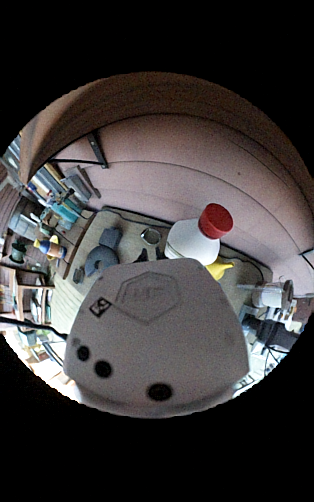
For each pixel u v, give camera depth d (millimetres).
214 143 66
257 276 232
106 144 114
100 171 205
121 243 331
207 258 122
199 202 196
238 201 135
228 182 109
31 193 562
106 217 375
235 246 268
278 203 58
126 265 84
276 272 213
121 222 358
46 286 949
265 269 231
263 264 251
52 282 1195
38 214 656
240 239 229
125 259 312
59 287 1158
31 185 235
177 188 190
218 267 232
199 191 171
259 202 93
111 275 71
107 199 348
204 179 141
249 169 65
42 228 349
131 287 56
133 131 85
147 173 181
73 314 995
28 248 780
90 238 351
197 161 108
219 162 89
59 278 1215
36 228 542
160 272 68
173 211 280
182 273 63
